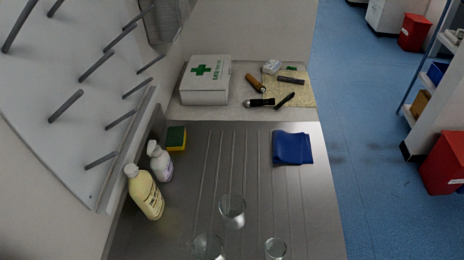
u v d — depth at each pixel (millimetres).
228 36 1148
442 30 2658
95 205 520
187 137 898
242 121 946
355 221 1522
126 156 584
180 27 749
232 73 1166
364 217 1536
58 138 386
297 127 918
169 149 846
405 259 1321
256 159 824
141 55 750
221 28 1118
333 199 715
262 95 1049
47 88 353
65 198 420
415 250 1350
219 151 850
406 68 2761
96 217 521
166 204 719
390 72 2688
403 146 1859
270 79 1118
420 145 1675
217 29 1123
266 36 1140
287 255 611
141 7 695
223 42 1174
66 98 404
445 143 1429
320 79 2577
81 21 423
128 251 621
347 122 2135
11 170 297
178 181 773
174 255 617
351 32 3409
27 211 323
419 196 1607
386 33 3445
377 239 1428
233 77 1144
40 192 356
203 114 978
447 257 1287
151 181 619
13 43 273
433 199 1580
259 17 1069
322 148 848
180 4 710
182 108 1007
